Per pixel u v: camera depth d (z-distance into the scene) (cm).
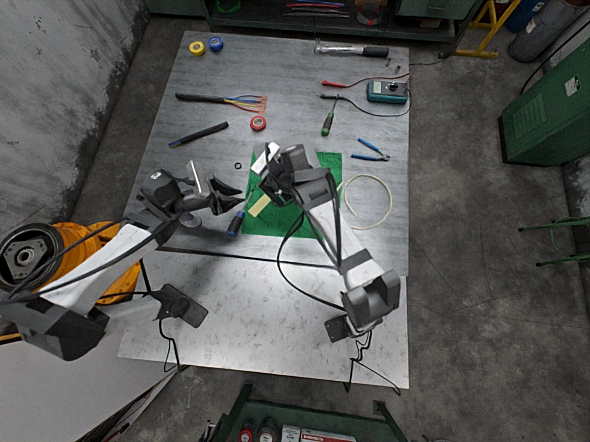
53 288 32.6
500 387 137.7
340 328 71.6
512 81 195.3
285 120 88.5
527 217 164.4
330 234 37.8
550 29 175.0
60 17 148.6
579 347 142.5
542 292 151.2
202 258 78.9
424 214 166.2
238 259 78.6
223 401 138.0
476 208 166.7
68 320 33.7
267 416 118.7
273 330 72.7
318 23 190.3
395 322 72.7
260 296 75.4
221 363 70.5
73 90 161.3
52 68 147.5
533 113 152.3
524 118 158.6
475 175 173.5
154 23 219.2
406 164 82.9
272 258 74.9
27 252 102.9
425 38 188.1
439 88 194.6
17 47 129.8
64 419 77.5
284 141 85.6
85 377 93.9
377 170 82.4
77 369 94.3
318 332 72.3
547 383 137.8
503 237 161.0
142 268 54.8
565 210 165.3
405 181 81.2
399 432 110.4
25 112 136.7
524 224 163.1
